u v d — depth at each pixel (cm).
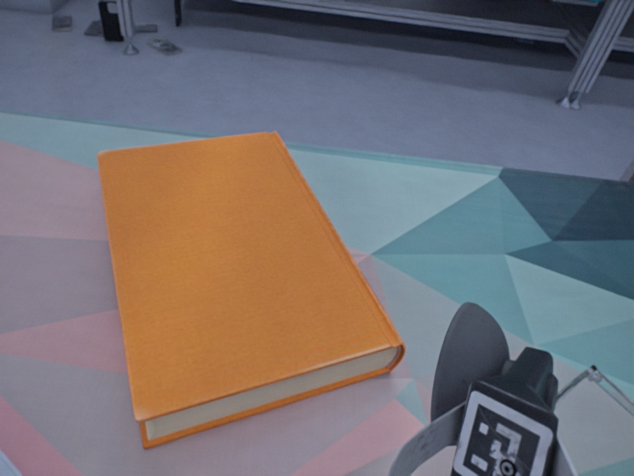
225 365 25.0
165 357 25.0
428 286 34.9
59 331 29.1
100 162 35.9
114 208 32.6
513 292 35.4
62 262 32.9
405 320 32.5
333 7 197.1
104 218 36.4
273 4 196.2
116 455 24.4
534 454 9.4
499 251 38.5
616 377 31.0
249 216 33.4
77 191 38.2
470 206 42.3
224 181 35.9
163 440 24.8
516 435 9.7
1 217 35.3
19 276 31.7
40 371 27.2
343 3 194.8
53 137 43.0
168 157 37.3
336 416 27.1
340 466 25.2
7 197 36.9
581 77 190.8
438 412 12.2
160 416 23.0
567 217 42.6
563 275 37.3
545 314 34.2
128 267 29.0
